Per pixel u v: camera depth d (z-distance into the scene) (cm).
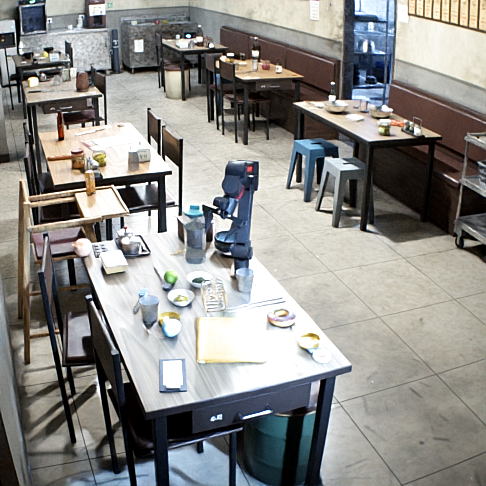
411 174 490.5
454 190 438.8
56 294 280.0
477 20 415.1
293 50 714.5
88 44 1010.9
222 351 209.2
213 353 208.4
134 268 265.4
